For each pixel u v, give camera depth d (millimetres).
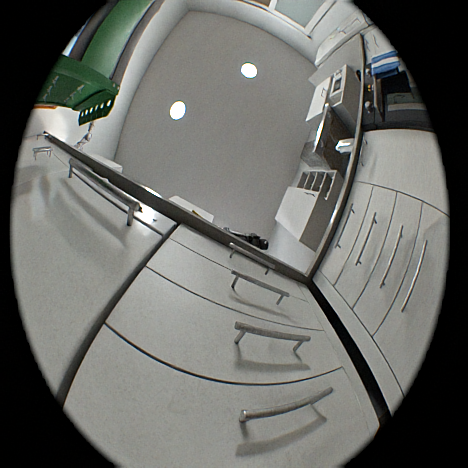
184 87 1770
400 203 198
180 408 88
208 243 490
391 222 241
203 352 171
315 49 1148
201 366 150
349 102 739
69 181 218
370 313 248
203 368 149
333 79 872
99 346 83
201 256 398
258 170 2249
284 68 1666
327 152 1068
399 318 117
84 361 52
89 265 140
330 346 279
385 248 256
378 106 221
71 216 162
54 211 117
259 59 1627
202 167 2204
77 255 129
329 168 1114
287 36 1239
